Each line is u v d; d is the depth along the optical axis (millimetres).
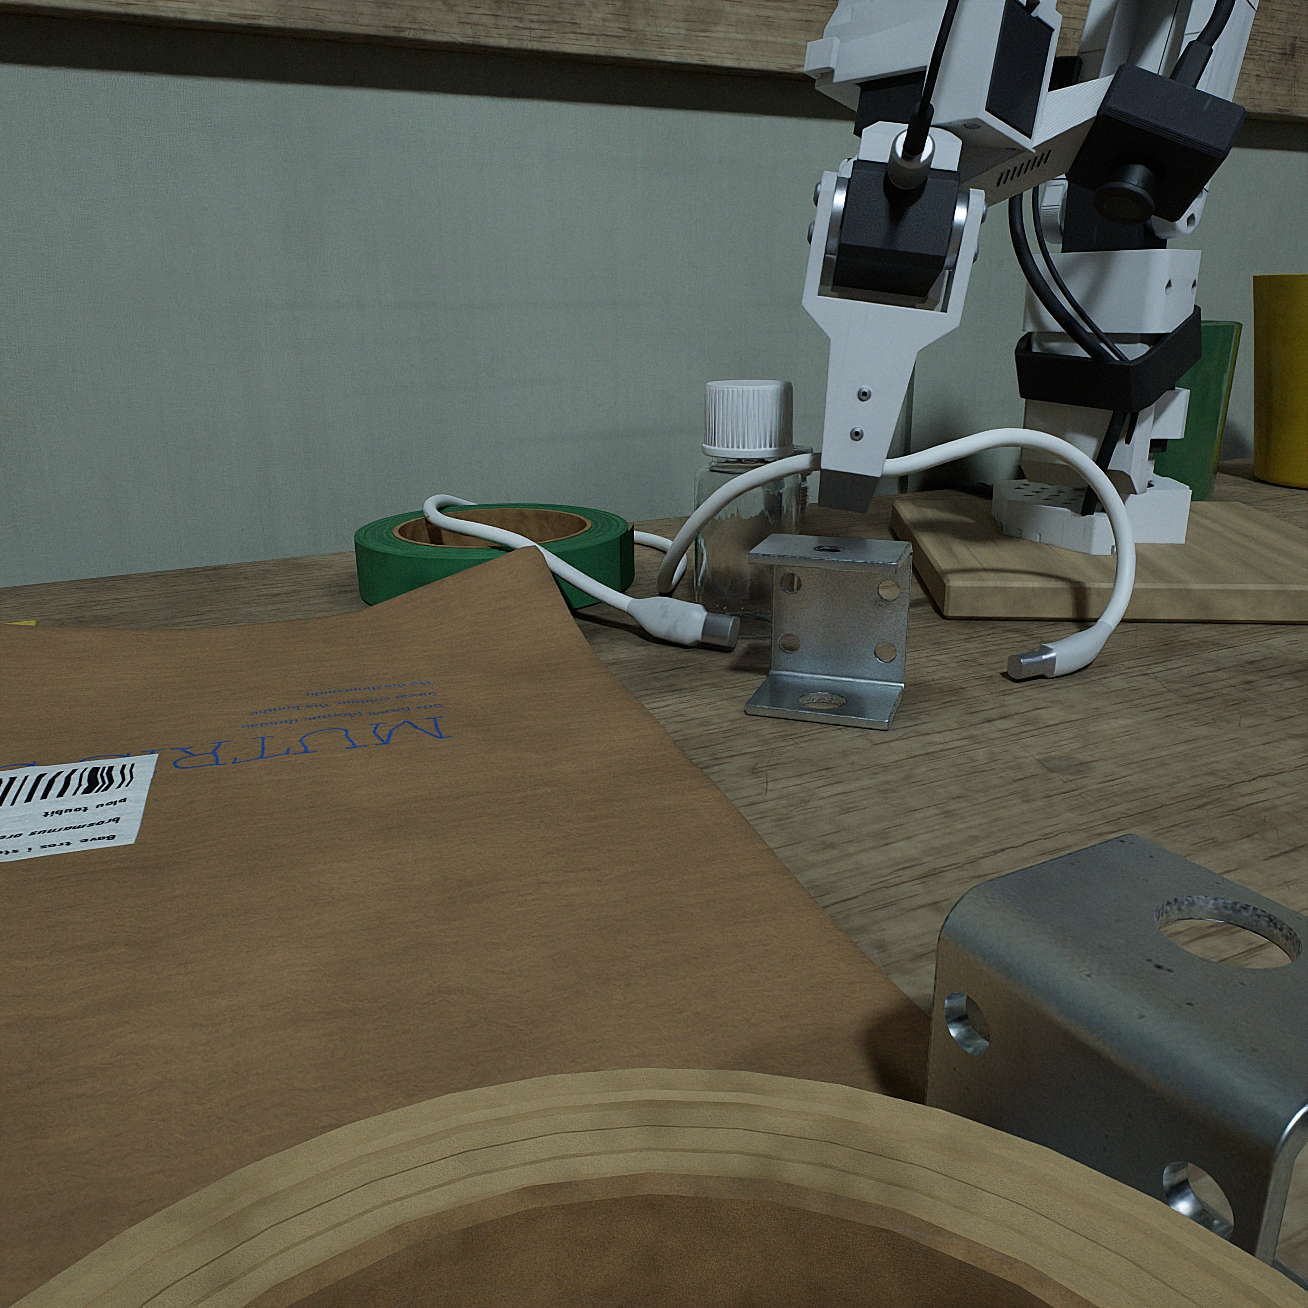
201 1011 171
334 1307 72
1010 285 680
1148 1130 99
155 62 456
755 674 339
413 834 226
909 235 287
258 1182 80
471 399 553
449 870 211
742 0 539
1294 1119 89
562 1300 80
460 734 278
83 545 495
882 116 305
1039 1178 81
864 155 288
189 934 191
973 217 286
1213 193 733
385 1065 159
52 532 488
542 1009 171
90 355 475
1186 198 310
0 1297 122
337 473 535
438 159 515
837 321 299
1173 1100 96
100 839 227
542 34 503
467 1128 85
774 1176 81
